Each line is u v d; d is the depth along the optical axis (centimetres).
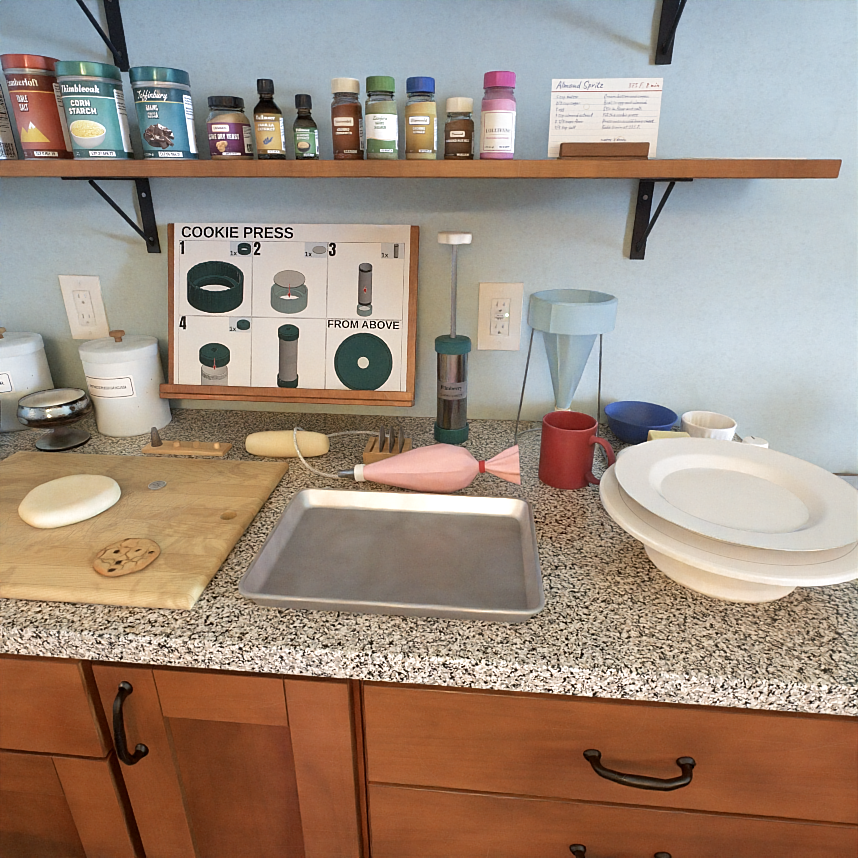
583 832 67.1
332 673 59.1
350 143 85.3
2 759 71.6
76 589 64.0
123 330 106.0
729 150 94.1
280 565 70.8
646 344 107.2
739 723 58.8
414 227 100.5
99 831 75.3
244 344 104.0
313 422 113.2
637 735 60.7
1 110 89.8
